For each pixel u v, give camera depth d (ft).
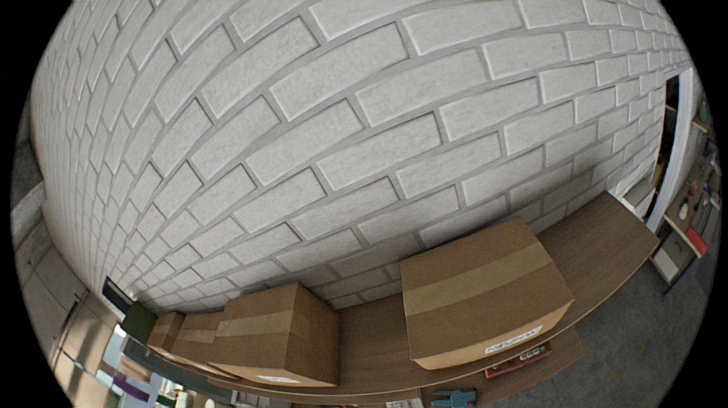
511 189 1.139
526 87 0.780
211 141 0.892
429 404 2.443
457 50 0.721
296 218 1.187
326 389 1.161
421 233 1.283
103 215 1.106
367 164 1.017
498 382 2.210
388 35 0.689
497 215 1.239
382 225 1.237
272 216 1.168
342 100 0.846
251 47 0.668
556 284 0.693
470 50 0.713
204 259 1.407
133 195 1.011
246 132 0.890
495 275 0.924
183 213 1.137
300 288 1.388
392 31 0.679
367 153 0.985
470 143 0.968
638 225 0.731
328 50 0.723
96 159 0.774
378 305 1.622
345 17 0.636
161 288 1.769
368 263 1.422
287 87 0.791
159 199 1.051
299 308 1.260
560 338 2.118
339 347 1.436
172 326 1.796
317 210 1.159
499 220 1.277
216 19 0.556
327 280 1.527
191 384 4.290
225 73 0.713
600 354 2.311
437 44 0.706
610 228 0.932
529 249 0.913
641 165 0.996
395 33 0.684
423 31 0.675
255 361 0.948
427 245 1.345
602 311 3.112
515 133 0.927
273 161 0.985
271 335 1.082
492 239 1.096
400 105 0.867
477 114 0.878
